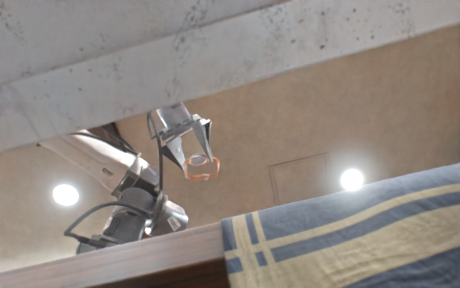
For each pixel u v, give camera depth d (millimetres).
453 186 179
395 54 2172
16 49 167
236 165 2470
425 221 161
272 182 2554
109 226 397
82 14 162
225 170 2482
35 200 2468
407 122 2418
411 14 139
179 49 138
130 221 407
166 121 556
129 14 164
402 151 2533
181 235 219
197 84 146
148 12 164
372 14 138
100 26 165
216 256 190
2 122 146
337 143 2452
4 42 165
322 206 201
